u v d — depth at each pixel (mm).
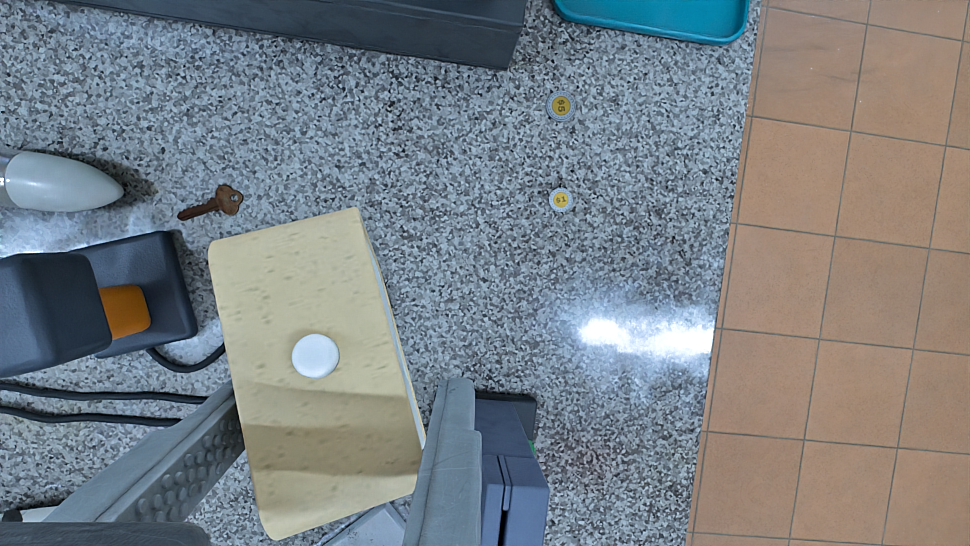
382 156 426
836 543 1507
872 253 1463
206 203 413
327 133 420
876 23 1423
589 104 439
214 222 416
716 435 1452
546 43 433
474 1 332
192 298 418
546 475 455
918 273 1480
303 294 147
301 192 421
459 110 429
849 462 1495
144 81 405
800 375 1465
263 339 143
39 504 417
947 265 1487
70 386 414
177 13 383
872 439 1498
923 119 1453
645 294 454
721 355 1439
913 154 1457
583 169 442
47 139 401
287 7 350
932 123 1456
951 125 1462
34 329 269
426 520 98
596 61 437
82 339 294
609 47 438
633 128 444
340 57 418
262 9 358
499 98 432
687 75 445
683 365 461
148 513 109
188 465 123
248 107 414
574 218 444
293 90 416
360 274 151
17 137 399
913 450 1512
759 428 1463
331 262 150
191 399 418
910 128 1451
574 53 435
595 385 454
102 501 103
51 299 278
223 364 424
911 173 1459
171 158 411
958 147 1468
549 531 458
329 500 136
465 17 333
